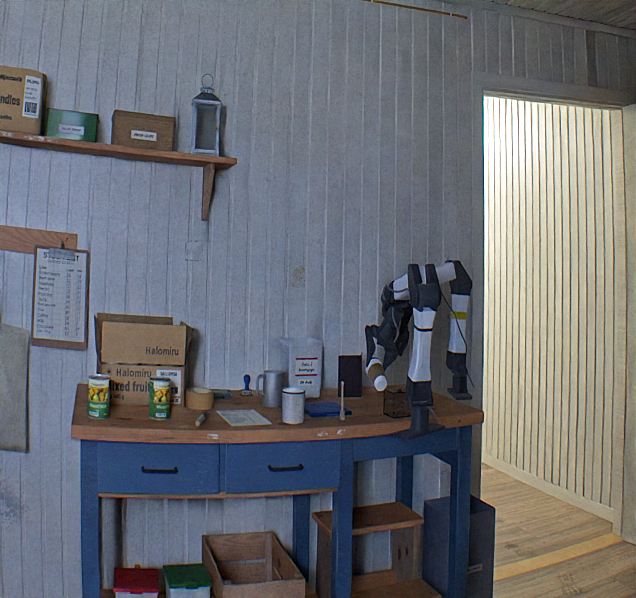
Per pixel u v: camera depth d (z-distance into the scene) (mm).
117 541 2348
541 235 4523
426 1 3326
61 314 2413
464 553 2278
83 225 2551
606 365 3742
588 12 3565
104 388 1995
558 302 4258
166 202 2694
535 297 4503
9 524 2203
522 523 3590
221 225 2761
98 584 1813
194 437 1992
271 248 2821
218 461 2027
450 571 2279
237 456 2053
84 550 1821
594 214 4030
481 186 3240
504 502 3957
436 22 3318
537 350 4403
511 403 4608
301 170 2933
